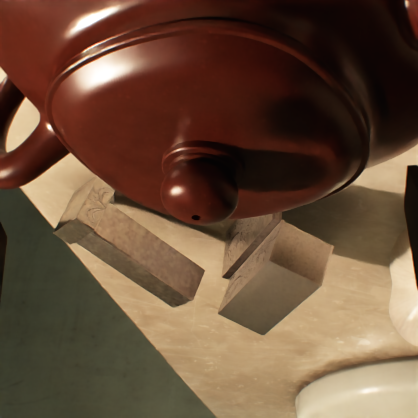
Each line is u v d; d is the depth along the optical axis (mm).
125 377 835
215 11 147
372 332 426
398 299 309
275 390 525
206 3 148
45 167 202
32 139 200
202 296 408
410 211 134
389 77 167
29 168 200
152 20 151
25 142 201
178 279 328
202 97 154
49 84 167
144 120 162
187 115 158
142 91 155
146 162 174
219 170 163
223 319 431
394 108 175
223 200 163
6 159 202
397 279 312
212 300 411
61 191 334
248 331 442
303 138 162
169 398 811
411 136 188
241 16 147
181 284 328
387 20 156
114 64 154
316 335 437
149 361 837
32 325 897
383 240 340
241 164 167
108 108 161
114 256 321
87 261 388
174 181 162
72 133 171
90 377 845
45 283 921
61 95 165
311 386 491
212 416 789
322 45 154
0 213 991
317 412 486
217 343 462
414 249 132
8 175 202
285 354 466
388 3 154
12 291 927
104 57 155
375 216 324
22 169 200
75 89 161
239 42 146
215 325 439
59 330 884
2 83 222
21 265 942
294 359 472
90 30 159
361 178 302
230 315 327
